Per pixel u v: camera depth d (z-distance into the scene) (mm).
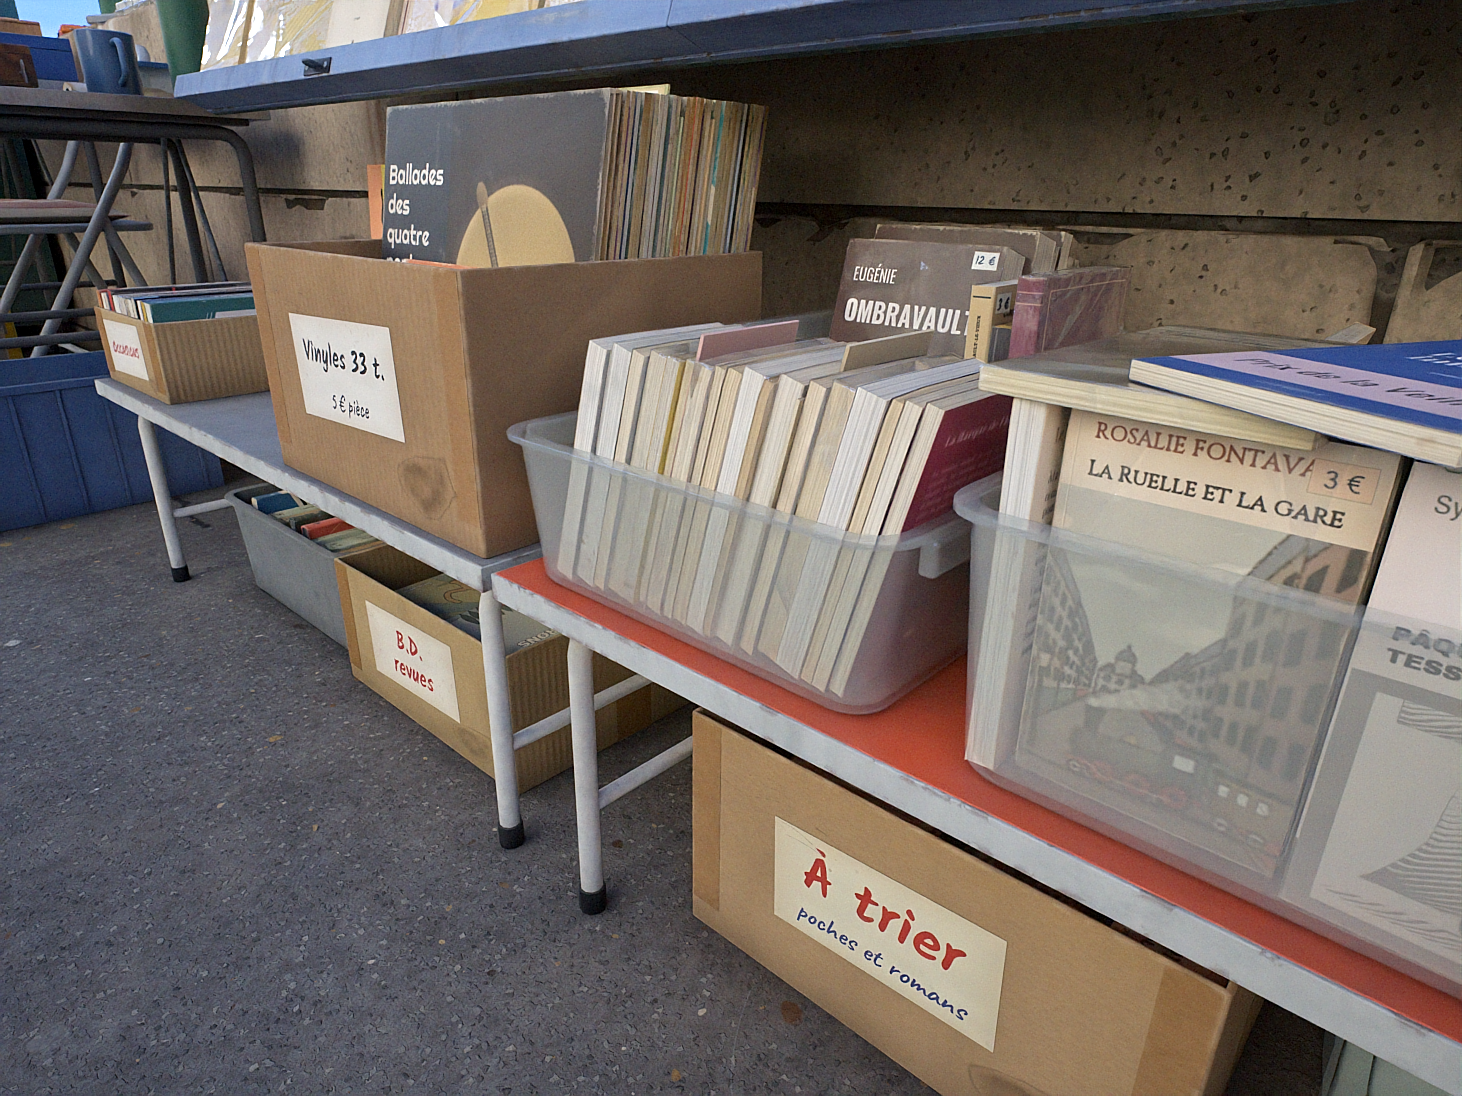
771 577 480
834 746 441
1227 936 330
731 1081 586
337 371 724
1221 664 341
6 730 945
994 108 773
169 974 658
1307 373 303
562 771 891
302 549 1103
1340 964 317
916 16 542
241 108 1219
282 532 1109
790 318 981
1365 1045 307
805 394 436
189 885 741
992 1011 528
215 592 1267
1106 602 365
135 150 2196
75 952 676
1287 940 326
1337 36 606
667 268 699
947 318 654
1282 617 322
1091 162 732
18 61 1314
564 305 637
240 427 981
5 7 4280
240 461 905
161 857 771
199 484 1673
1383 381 291
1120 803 385
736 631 506
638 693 944
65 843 786
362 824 815
